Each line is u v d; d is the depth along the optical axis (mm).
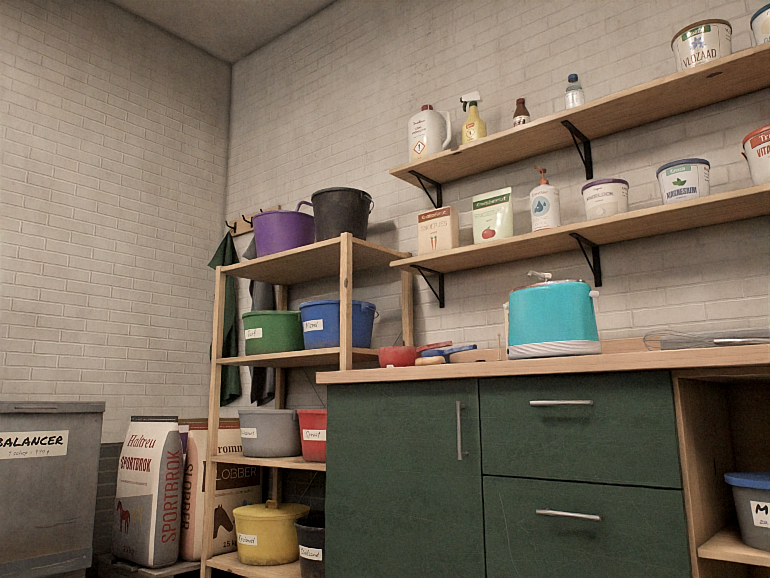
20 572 2025
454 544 1601
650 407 1335
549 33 2328
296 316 2638
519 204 2300
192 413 3255
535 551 1455
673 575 1256
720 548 1251
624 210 1889
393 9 2920
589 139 2142
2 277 2620
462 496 1608
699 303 1837
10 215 2678
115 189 3082
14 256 2669
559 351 1529
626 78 2098
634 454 1342
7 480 2034
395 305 2627
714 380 1499
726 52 1753
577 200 2148
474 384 1636
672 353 1285
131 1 3204
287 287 3123
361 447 1864
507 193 2225
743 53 1643
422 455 1711
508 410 1558
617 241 2023
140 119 3247
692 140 1923
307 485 2811
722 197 1622
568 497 1423
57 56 2939
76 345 2826
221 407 3337
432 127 2417
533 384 1524
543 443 1483
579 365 1413
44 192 2806
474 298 2368
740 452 1698
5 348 2592
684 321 1857
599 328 2026
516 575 1477
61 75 2942
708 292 1826
